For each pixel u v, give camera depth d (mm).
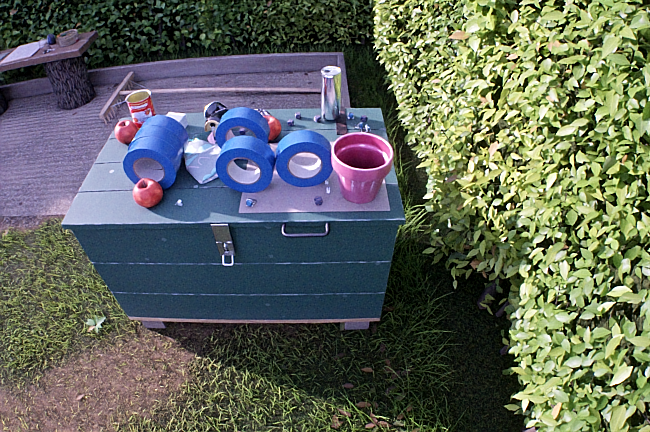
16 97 2630
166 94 2489
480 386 1214
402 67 1731
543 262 845
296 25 2931
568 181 792
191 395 1199
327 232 931
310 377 1251
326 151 948
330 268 1099
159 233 986
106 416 1128
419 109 1706
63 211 1761
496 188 1252
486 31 1074
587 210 713
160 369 1256
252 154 923
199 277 1122
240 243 1018
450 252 1600
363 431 1129
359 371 1265
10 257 1561
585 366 578
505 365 1259
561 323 664
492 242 1138
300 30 3015
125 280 1134
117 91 2367
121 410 1147
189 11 2592
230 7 2618
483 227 1089
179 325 1374
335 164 910
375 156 987
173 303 1222
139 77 2628
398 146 2081
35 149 2130
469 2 1081
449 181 1246
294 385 1222
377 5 1799
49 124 2317
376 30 1874
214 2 2571
